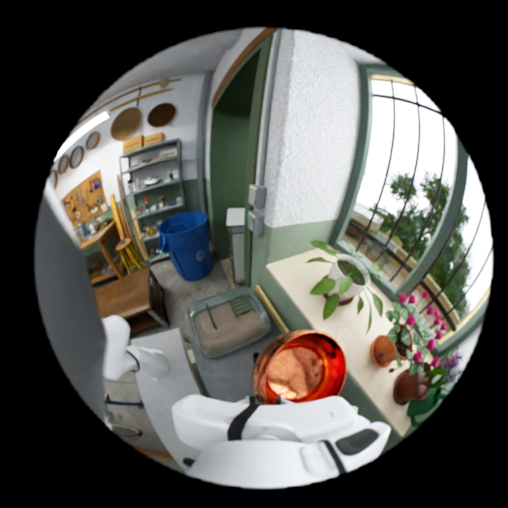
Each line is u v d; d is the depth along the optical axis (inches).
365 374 7.94
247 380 13.26
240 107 27.76
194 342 16.54
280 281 18.85
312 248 25.75
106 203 35.92
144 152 35.88
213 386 11.71
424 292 6.46
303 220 19.28
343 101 7.08
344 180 18.01
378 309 10.43
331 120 9.51
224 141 39.69
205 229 55.41
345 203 21.25
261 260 22.33
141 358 10.12
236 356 16.04
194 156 56.19
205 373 13.05
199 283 63.93
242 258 48.21
